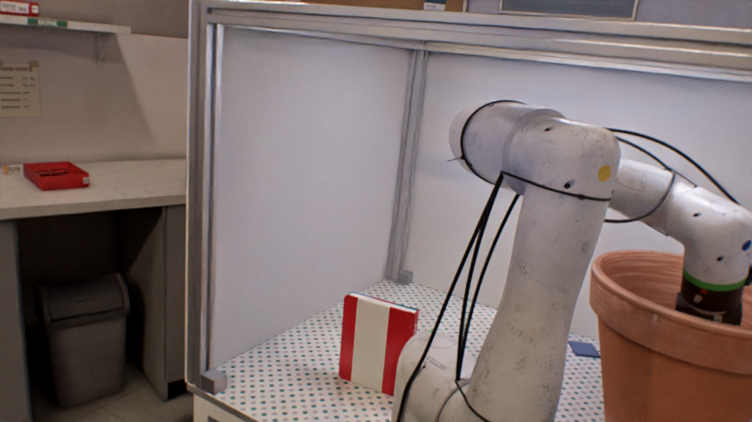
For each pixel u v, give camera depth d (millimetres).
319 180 1456
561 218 697
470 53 1601
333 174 1503
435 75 1711
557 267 711
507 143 765
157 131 2665
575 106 1516
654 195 1003
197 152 1079
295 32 1197
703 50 625
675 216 1007
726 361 916
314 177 1435
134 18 2478
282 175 1329
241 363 1307
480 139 812
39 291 2167
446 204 1768
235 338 1316
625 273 1244
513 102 831
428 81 1727
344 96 1466
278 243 1372
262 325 1391
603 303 1061
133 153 2624
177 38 2607
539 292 724
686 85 1370
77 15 2339
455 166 1729
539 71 1549
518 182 779
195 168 1084
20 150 2335
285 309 1456
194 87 1042
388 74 1622
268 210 1314
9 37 2207
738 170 1344
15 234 1867
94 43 2400
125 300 2316
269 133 1259
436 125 1738
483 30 751
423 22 794
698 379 961
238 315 1307
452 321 1628
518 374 741
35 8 2023
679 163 1409
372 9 822
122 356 2373
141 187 2187
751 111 1310
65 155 2447
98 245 2644
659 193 1007
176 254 2221
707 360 926
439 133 1738
